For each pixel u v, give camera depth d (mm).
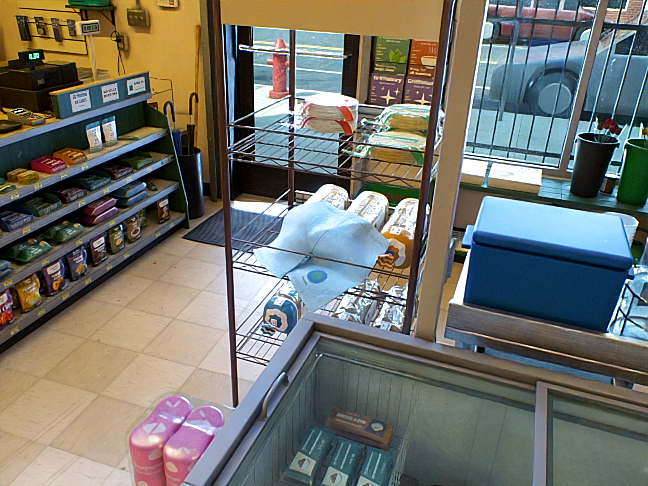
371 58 3487
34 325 2790
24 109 2864
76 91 2974
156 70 4132
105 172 3176
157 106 4080
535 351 1398
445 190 1249
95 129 3119
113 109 3261
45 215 2769
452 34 3294
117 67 4243
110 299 3071
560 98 7250
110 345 2712
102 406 2346
